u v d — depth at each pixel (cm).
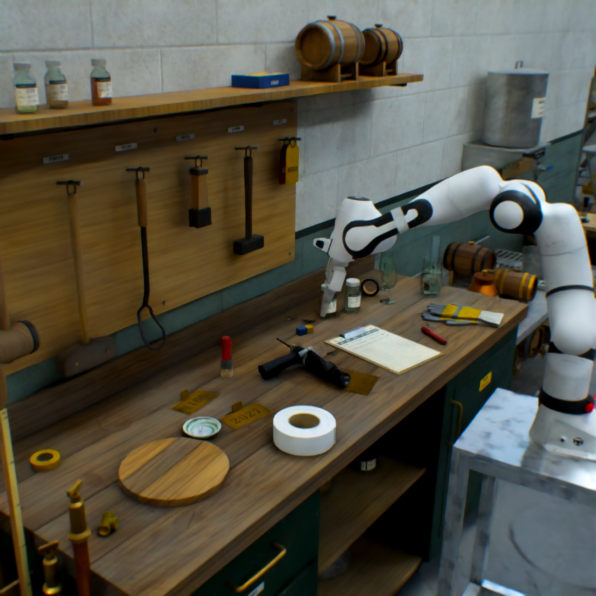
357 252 196.0
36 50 169.4
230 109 222.9
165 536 153.3
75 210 178.0
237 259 242.0
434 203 187.4
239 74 219.0
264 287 261.3
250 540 158.5
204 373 223.0
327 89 229.7
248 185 228.6
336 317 265.4
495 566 274.0
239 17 220.0
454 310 266.7
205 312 238.6
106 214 193.8
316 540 188.1
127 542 151.5
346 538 214.0
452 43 333.6
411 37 303.3
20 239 174.8
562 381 187.2
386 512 265.8
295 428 183.5
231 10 216.7
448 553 205.7
